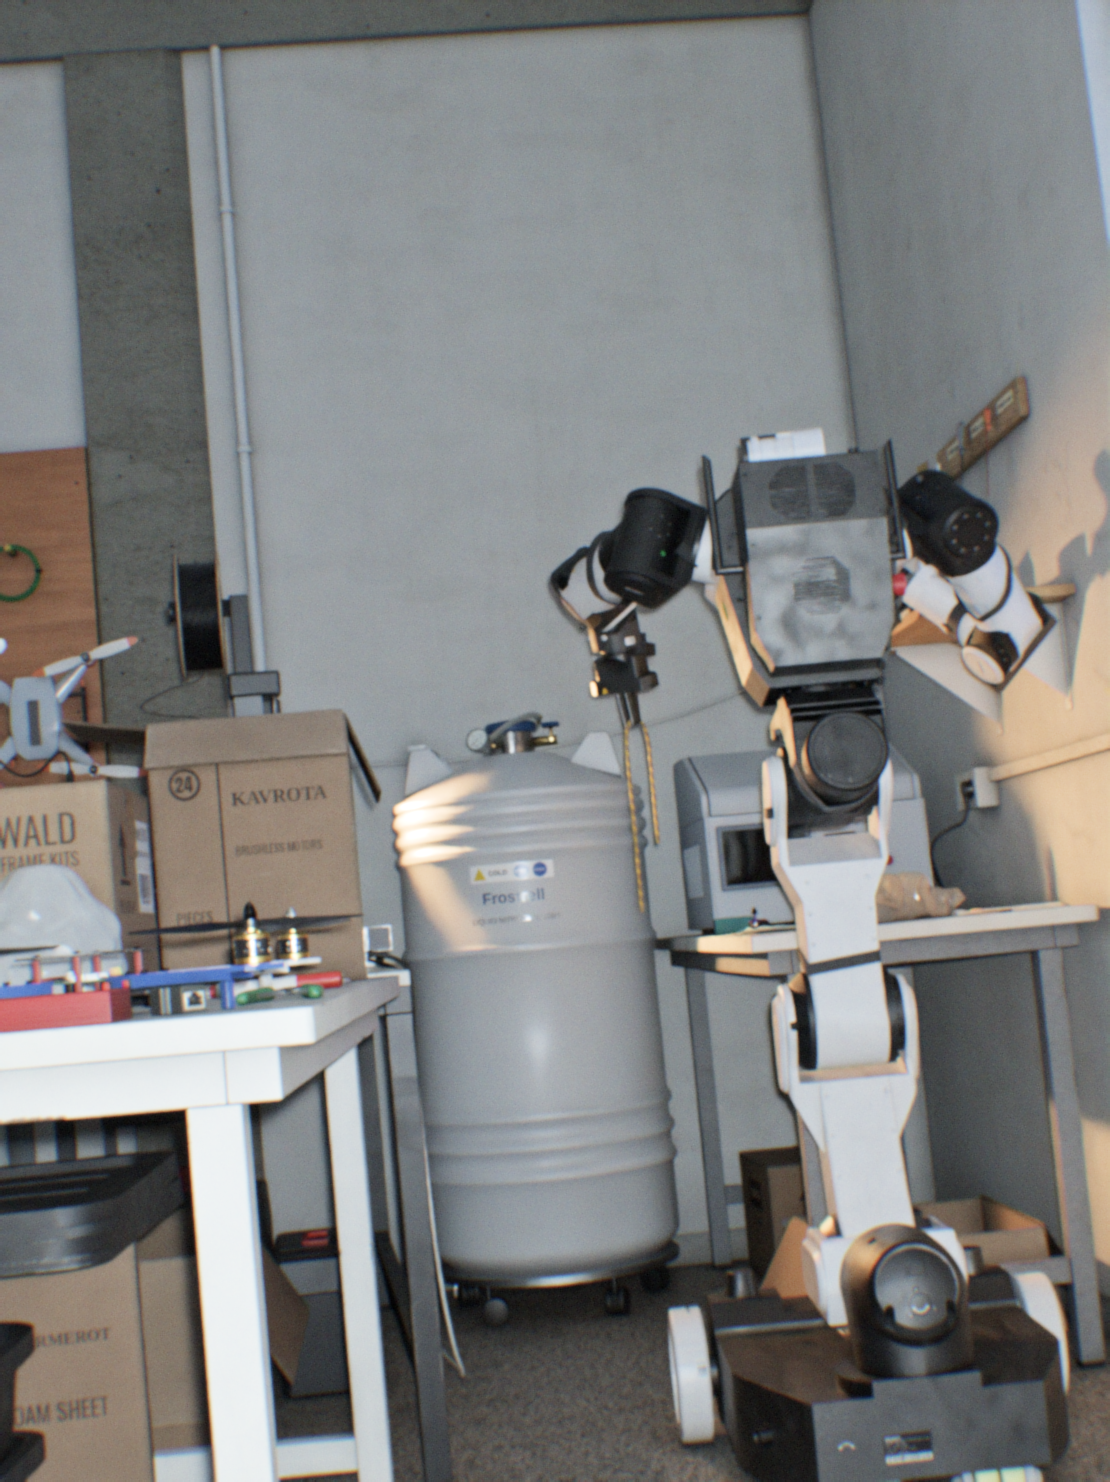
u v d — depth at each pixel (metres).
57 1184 2.345
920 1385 2.527
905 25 4.088
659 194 4.890
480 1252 4.096
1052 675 3.445
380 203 4.844
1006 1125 4.045
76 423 4.745
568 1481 2.897
